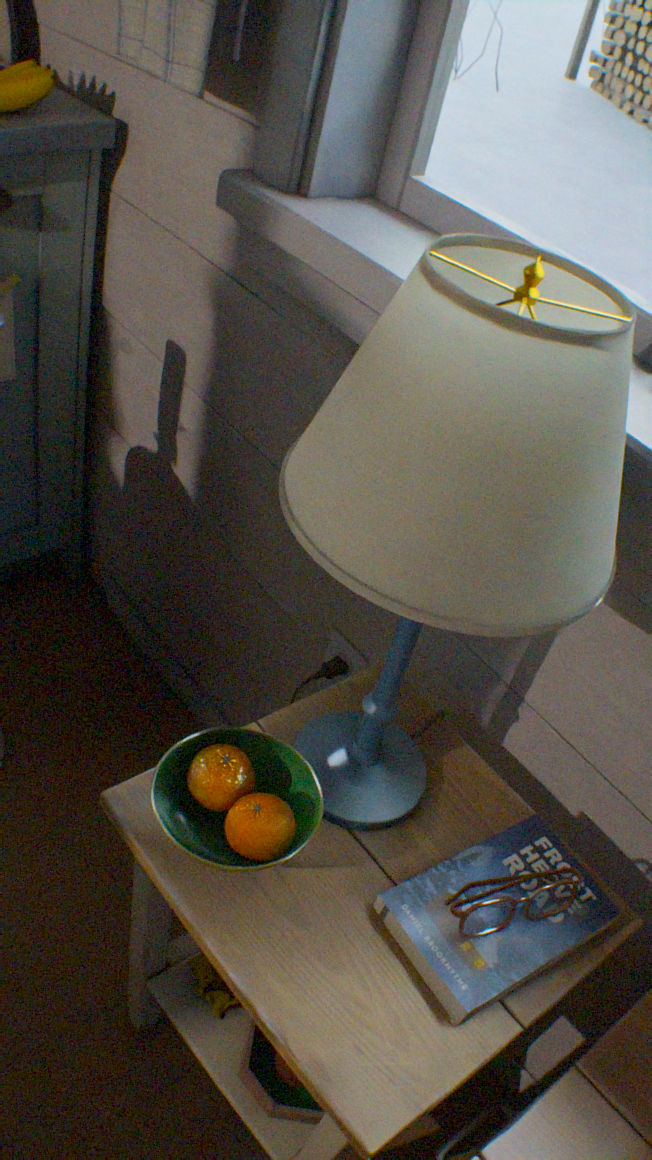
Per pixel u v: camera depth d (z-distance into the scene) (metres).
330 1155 0.758
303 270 0.975
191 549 1.420
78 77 1.252
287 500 0.633
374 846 0.834
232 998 1.023
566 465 0.545
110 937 1.260
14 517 1.574
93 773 1.463
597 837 0.925
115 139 1.224
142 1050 1.146
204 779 0.768
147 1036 1.162
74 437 1.545
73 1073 1.100
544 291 0.633
